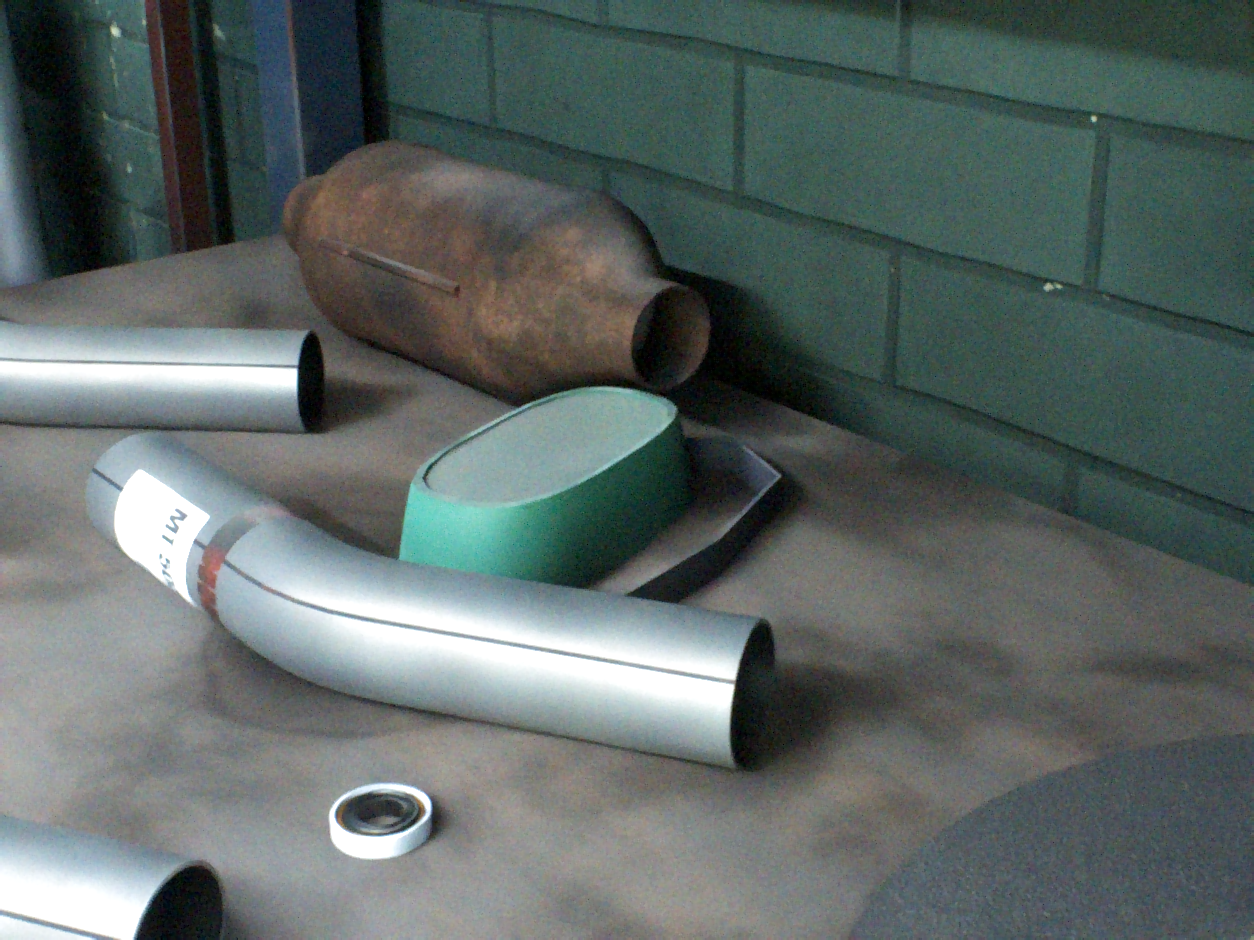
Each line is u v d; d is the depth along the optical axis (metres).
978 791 0.570
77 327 0.872
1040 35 0.767
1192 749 0.576
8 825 0.485
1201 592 0.698
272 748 0.598
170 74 1.345
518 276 0.827
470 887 0.525
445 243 0.860
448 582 0.608
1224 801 0.548
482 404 0.900
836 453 0.835
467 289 0.840
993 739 0.599
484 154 1.118
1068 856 0.523
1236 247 0.718
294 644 0.619
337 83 1.160
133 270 1.129
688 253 0.987
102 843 0.478
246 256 1.157
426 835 0.547
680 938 0.502
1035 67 0.773
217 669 0.649
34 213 1.502
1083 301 0.784
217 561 0.651
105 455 0.730
